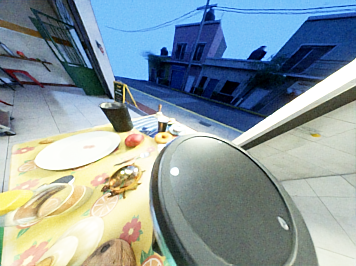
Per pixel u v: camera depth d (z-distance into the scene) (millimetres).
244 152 121
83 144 321
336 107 384
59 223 164
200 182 71
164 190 59
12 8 1545
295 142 581
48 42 1971
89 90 2304
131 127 444
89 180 232
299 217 64
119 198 213
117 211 193
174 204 54
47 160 243
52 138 321
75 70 1909
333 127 457
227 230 50
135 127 494
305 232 57
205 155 100
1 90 1616
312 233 465
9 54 1707
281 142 627
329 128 466
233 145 131
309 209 532
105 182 236
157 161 84
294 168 664
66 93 2137
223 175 82
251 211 62
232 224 53
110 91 2265
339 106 378
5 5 1498
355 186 465
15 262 127
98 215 182
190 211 54
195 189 66
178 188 64
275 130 558
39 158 240
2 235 255
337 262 368
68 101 1788
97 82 2332
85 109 1647
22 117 1129
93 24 1435
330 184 538
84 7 1287
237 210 60
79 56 2291
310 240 54
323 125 473
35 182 207
